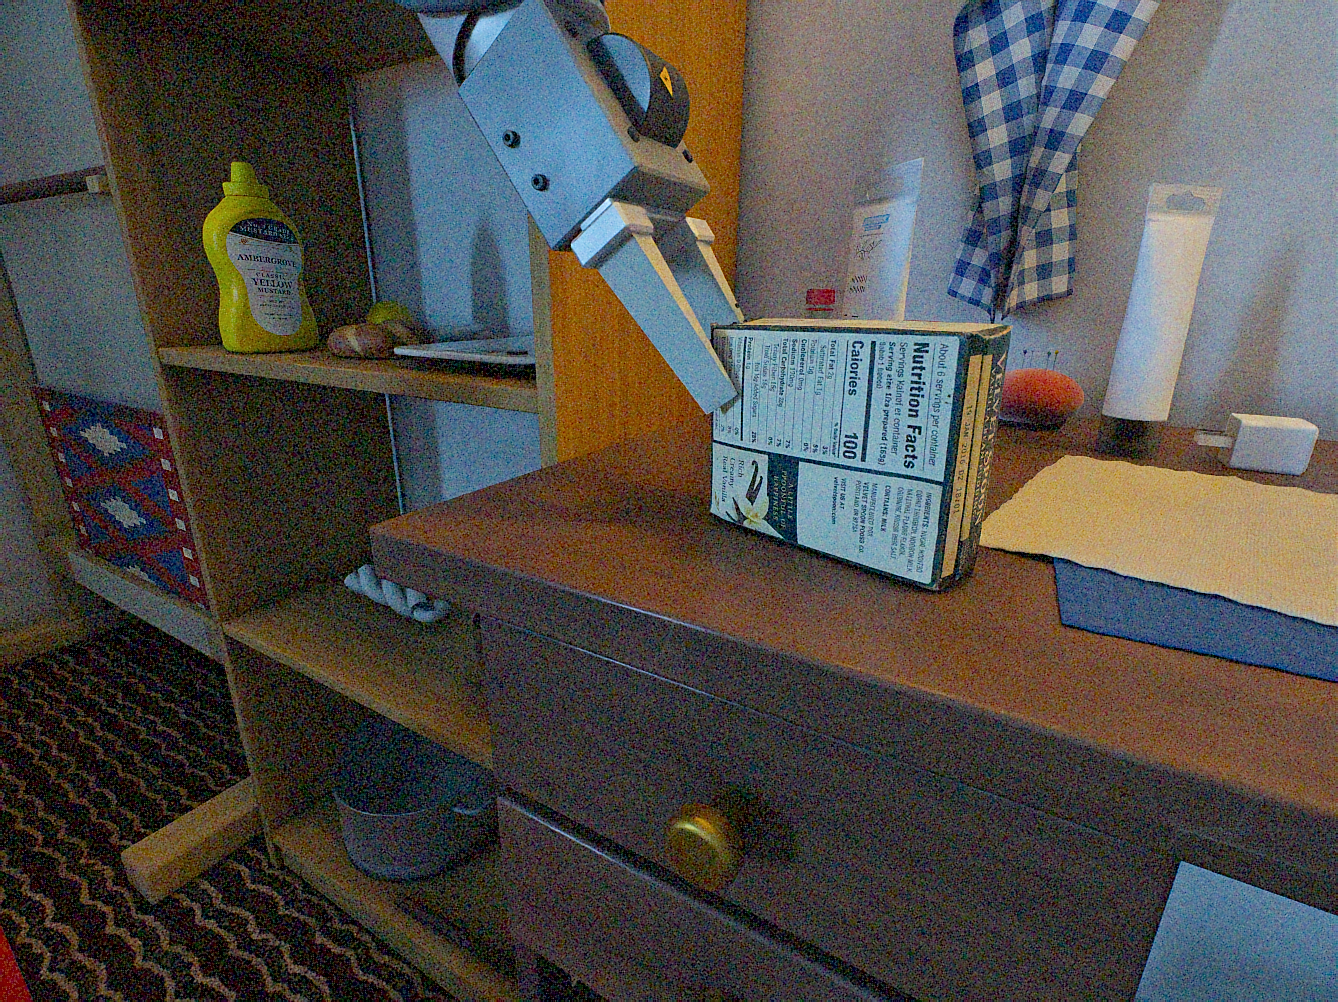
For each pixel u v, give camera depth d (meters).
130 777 1.174
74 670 1.498
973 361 0.198
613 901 0.282
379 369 0.571
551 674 0.263
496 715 0.290
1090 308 0.533
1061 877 0.176
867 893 0.211
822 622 0.203
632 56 0.244
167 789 1.147
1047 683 0.172
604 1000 0.687
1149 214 0.370
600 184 0.245
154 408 1.089
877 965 0.216
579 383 0.475
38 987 0.822
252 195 0.661
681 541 0.267
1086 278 0.529
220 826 0.996
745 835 0.232
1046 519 0.287
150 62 0.698
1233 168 0.468
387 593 0.873
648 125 0.253
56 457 1.374
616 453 0.409
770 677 0.193
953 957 0.200
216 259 0.655
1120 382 0.403
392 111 0.870
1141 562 0.241
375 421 1.008
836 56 0.580
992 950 0.192
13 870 0.986
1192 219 0.380
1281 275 0.470
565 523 0.287
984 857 0.186
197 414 0.794
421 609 0.841
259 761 0.938
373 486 1.024
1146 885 0.165
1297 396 0.483
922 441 0.213
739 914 0.251
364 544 1.028
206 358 0.694
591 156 0.244
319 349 0.747
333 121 0.876
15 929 0.896
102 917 0.914
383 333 0.636
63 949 0.870
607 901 0.284
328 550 0.976
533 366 0.528
